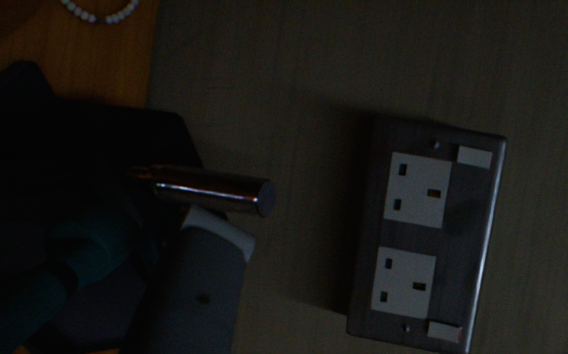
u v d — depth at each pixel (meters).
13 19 0.199
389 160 0.301
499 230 0.347
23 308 0.111
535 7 0.316
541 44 0.320
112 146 0.215
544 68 0.323
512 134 0.333
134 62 0.298
